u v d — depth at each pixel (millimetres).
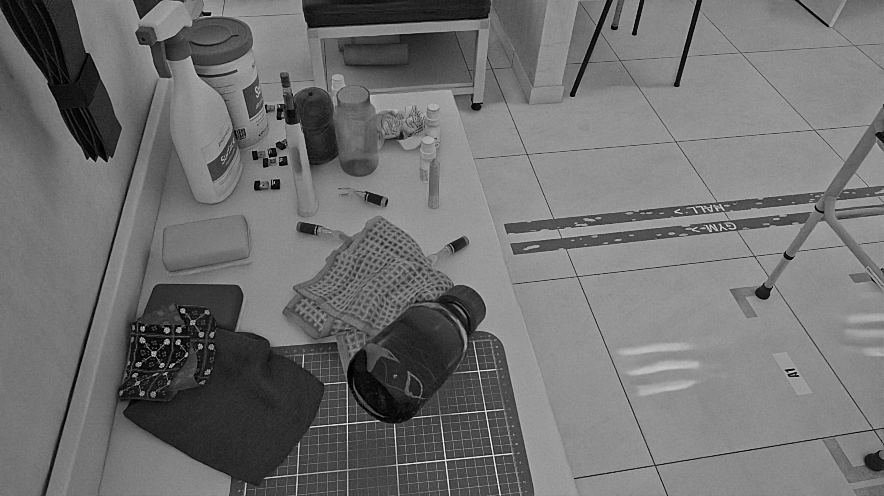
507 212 2034
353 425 638
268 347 672
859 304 1813
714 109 2487
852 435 1524
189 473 600
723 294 1822
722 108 2494
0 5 480
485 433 636
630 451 1477
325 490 591
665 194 2121
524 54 2485
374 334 688
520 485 600
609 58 2736
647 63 2717
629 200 2094
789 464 1468
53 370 566
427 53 2477
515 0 2532
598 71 2658
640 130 2372
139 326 676
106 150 594
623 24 2959
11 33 555
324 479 598
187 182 890
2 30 540
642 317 1754
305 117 856
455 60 2447
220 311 693
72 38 533
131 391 640
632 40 2855
